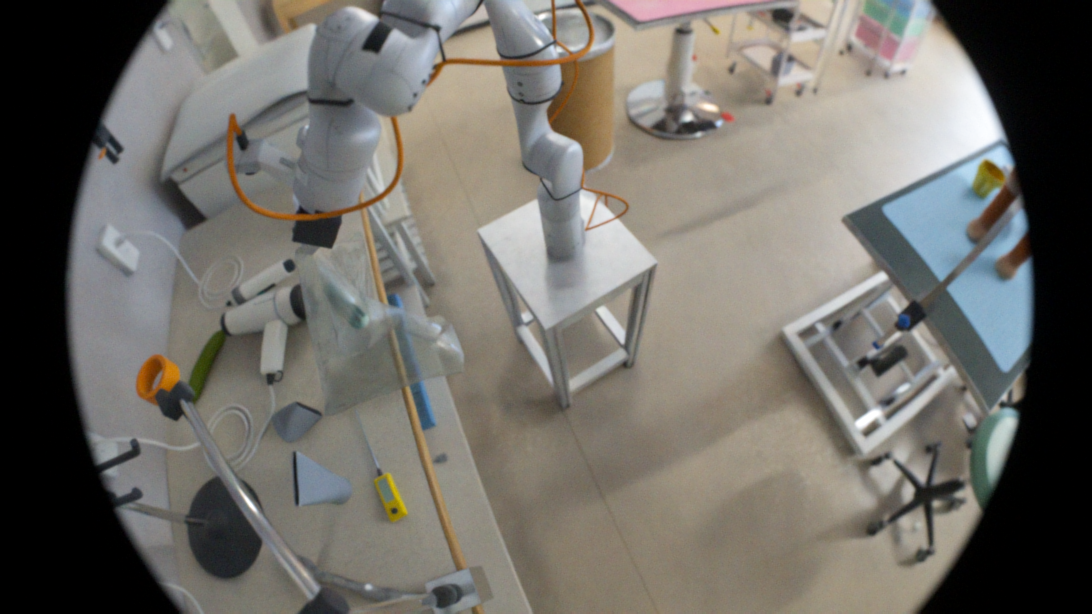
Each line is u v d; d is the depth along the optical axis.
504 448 1.485
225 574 0.596
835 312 1.622
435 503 0.668
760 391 1.499
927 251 0.908
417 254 1.666
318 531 0.651
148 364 0.409
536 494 1.397
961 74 2.536
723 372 1.550
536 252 1.082
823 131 2.173
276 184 1.155
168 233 1.005
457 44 2.929
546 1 2.901
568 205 0.902
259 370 0.817
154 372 0.420
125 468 0.596
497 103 2.481
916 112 2.255
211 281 0.957
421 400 1.362
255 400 0.783
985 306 0.813
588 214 1.130
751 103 2.322
